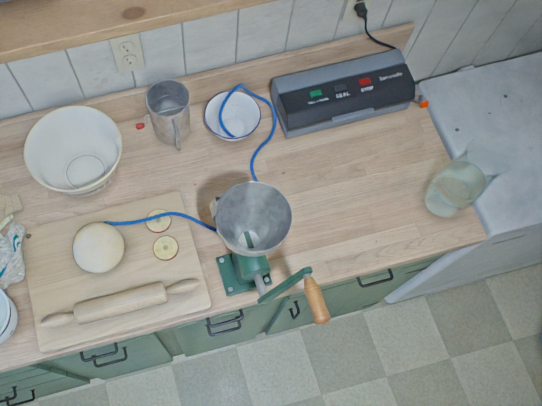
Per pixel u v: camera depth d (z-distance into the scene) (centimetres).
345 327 204.6
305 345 202.6
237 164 124.4
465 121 134.3
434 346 201.7
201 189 122.5
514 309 205.6
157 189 122.7
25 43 73.8
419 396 196.0
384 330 203.9
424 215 119.5
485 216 126.5
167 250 115.3
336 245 117.6
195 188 122.6
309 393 197.0
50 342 109.9
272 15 109.9
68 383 172.1
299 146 125.6
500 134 133.0
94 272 111.9
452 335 202.9
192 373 200.0
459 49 141.6
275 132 126.9
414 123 127.0
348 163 123.9
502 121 134.1
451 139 132.9
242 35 113.2
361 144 125.5
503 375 197.9
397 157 124.2
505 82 137.8
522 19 136.0
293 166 123.9
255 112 123.6
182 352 187.4
